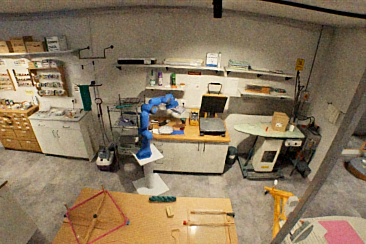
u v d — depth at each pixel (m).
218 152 2.795
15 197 2.289
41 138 2.943
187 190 2.783
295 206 1.133
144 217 1.416
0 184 1.487
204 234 1.310
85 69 2.796
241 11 2.358
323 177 0.870
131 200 1.558
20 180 2.579
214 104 2.759
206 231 1.333
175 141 2.707
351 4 1.023
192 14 2.403
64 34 2.507
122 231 1.282
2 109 2.772
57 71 2.801
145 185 2.804
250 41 2.562
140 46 2.631
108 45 2.616
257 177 3.069
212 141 2.697
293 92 2.930
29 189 2.450
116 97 3.040
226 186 2.881
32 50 2.400
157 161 2.905
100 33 2.523
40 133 2.889
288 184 2.909
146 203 1.544
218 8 1.299
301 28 2.373
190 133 2.762
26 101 2.998
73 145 2.992
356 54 2.003
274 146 2.804
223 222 1.377
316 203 2.518
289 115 3.144
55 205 2.279
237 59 2.703
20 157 3.065
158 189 2.752
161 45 2.625
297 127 2.979
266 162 2.980
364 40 1.887
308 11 1.518
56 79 2.872
